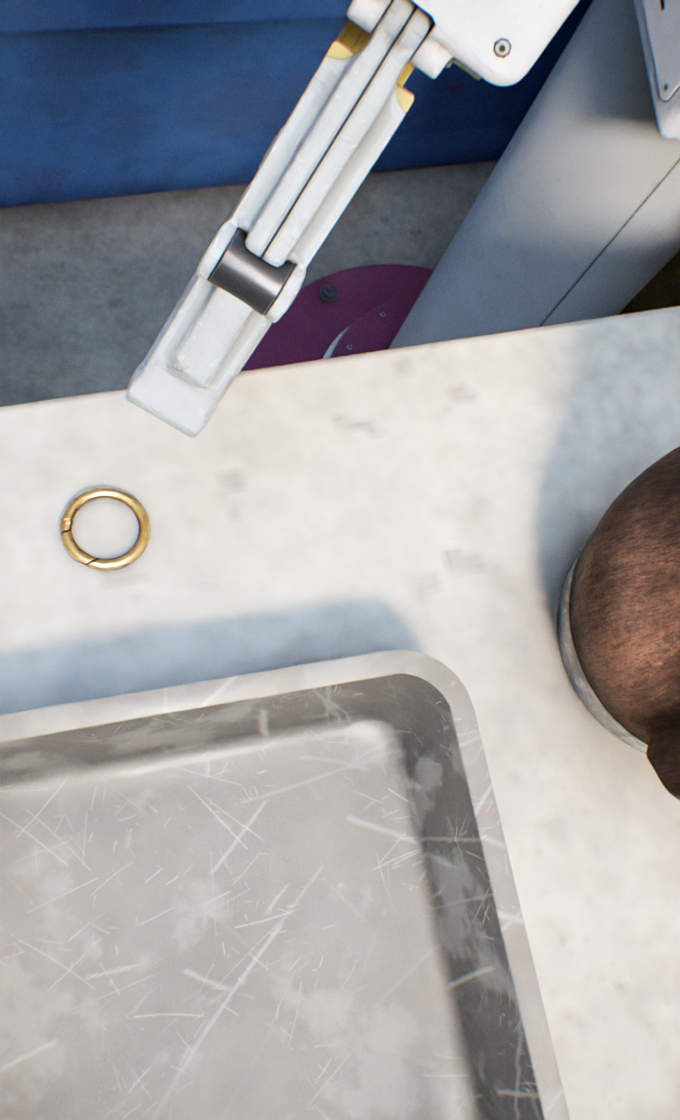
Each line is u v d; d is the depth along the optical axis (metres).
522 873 0.423
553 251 0.876
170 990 0.377
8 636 0.400
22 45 1.125
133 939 0.378
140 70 1.208
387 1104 0.384
